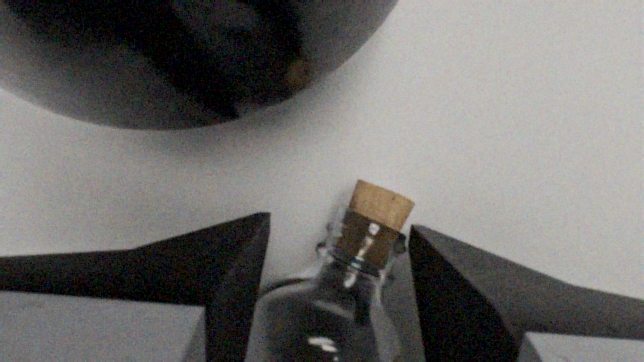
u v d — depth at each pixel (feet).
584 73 0.445
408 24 0.442
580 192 0.437
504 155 0.437
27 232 0.418
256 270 0.300
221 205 0.425
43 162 0.422
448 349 0.245
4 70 0.200
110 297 0.174
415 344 0.423
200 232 0.276
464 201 0.433
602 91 0.444
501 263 0.262
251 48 0.195
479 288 0.211
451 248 0.289
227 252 0.236
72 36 0.166
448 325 0.248
